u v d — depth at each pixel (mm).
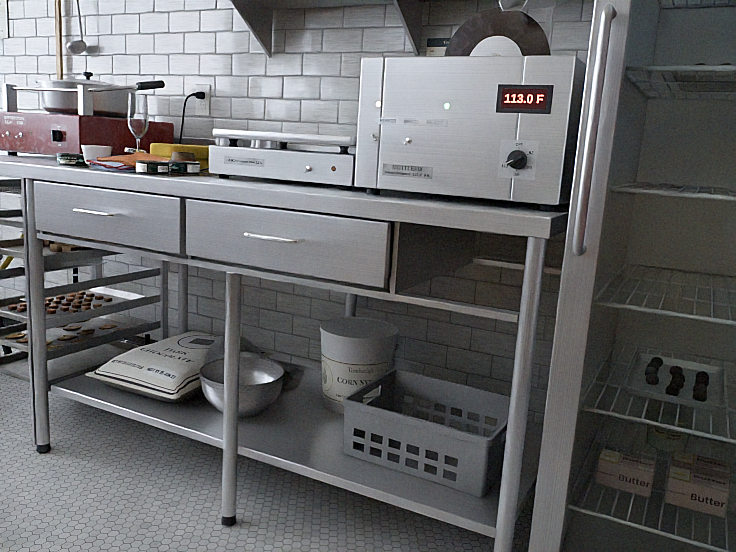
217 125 2437
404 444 1591
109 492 1854
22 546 1592
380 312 2235
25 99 2904
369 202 1363
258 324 2487
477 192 1357
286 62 2261
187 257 1676
